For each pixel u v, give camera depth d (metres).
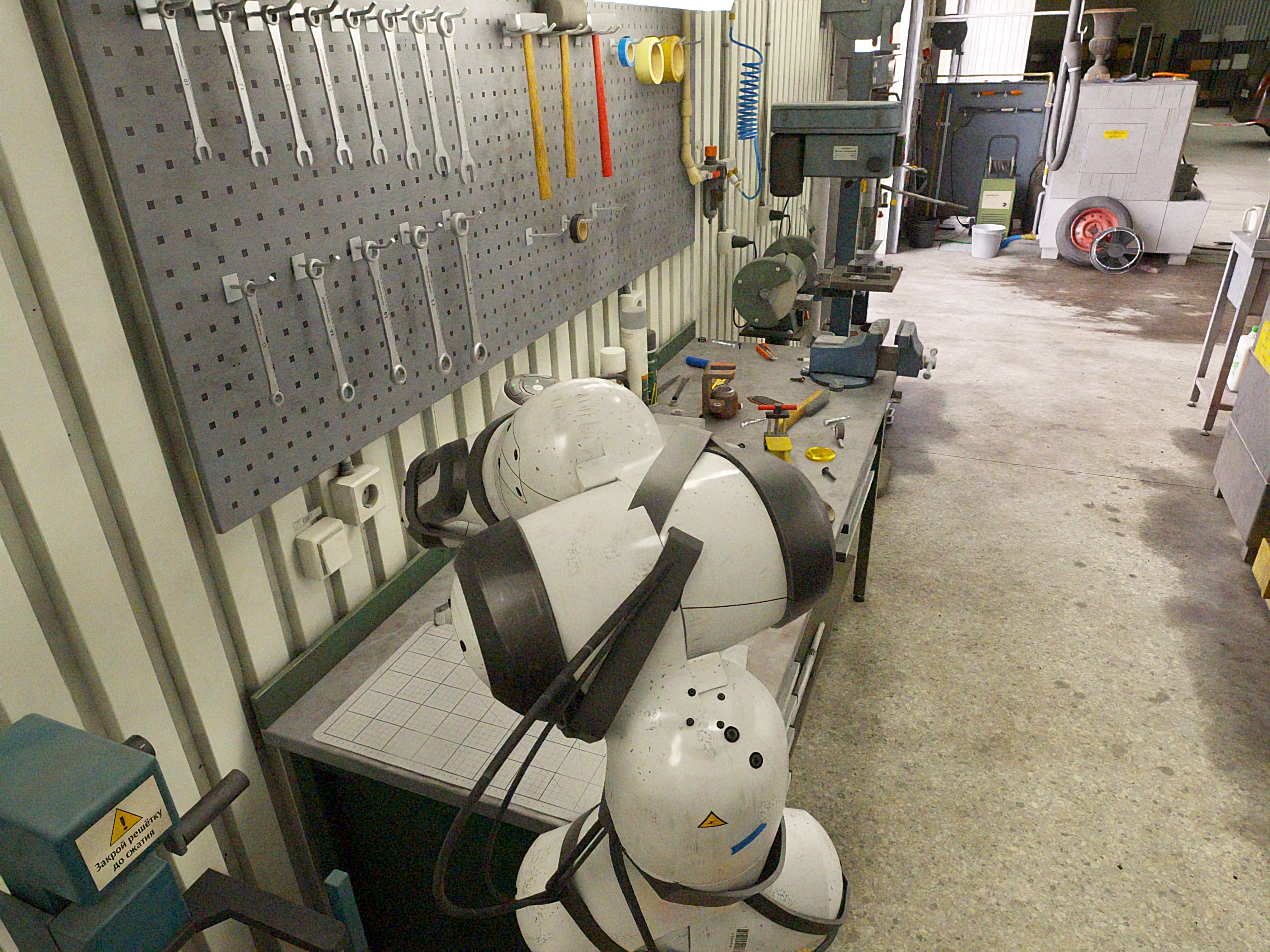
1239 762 2.285
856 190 3.670
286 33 1.074
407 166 1.268
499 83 1.534
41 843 0.684
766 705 0.452
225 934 1.248
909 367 2.325
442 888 0.429
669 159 2.373
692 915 0.534
